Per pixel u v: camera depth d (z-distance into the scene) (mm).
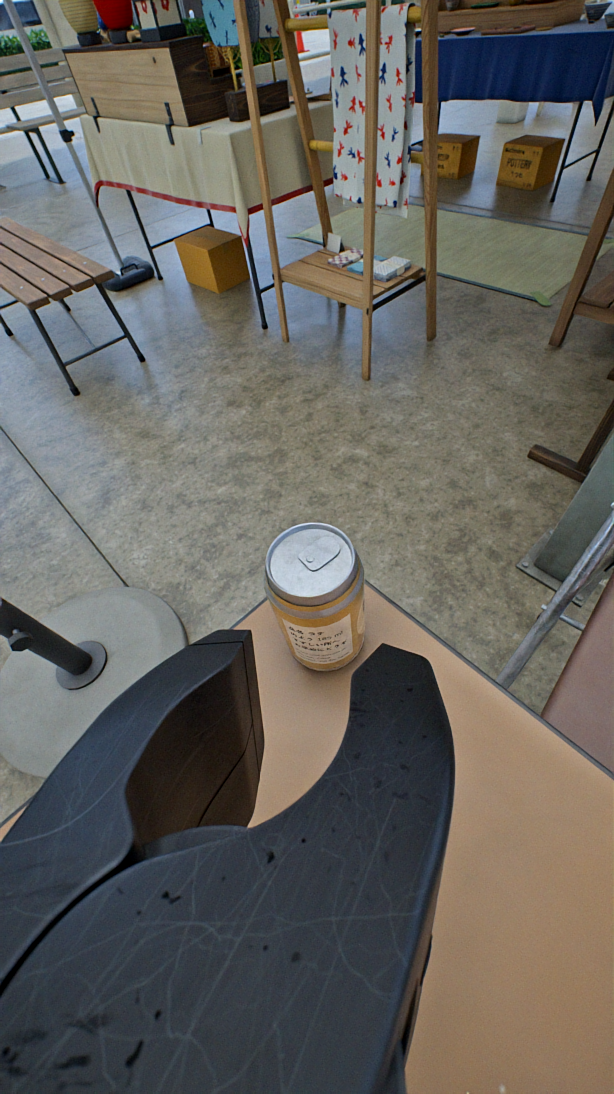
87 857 67
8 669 976
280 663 278
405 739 89
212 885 63
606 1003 176
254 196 1525
